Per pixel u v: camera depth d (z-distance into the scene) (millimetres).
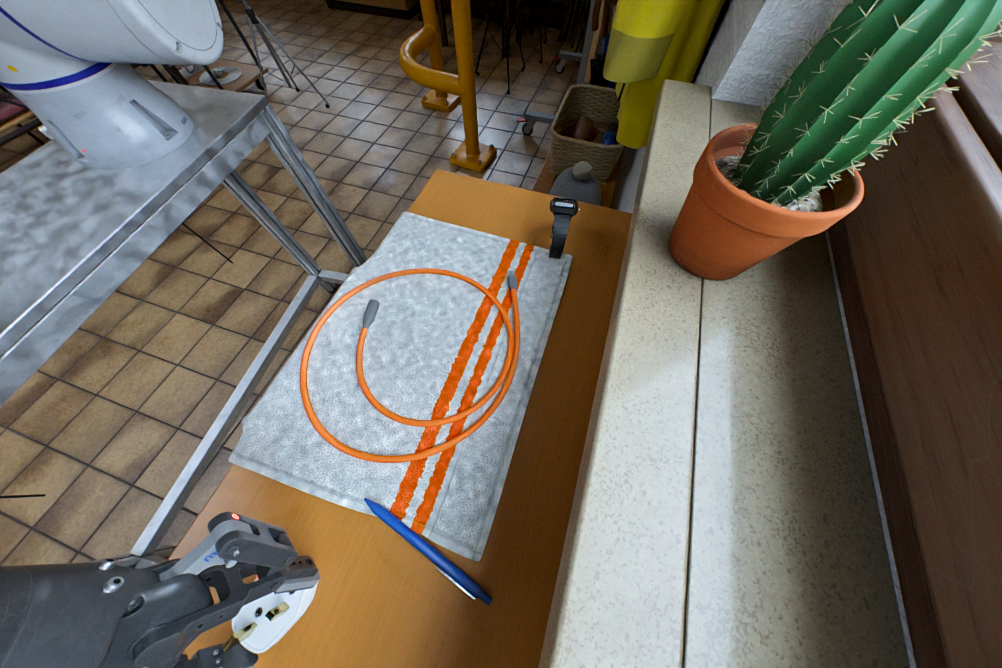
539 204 458
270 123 659
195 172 543
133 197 492
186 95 634
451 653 232
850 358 205
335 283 1391
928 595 137
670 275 235
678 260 236
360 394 319
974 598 112
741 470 172
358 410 311
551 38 2551
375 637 236
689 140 315
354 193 1668
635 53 424
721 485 168
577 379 332
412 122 1981
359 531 268
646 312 219
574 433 306
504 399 318
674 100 350
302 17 2730
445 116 2014
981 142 163
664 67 447
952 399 134
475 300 373
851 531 159
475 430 299
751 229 175
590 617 143
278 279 1400
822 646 139
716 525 160
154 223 503
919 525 132
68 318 431
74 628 122
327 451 293
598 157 952
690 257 223
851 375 198
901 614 144
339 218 928
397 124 1970
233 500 278
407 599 247
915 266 164
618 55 435
